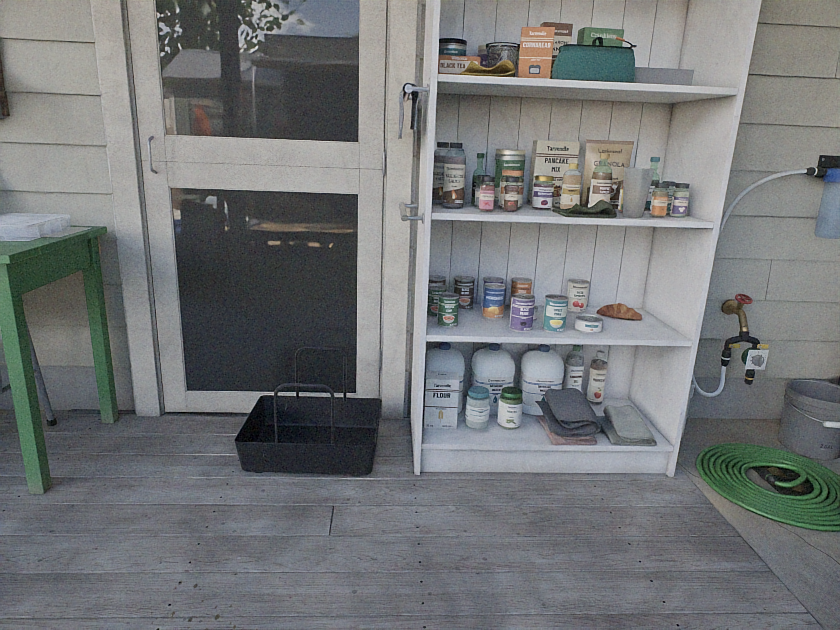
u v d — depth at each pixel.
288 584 1.435
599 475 1.972
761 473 1.990
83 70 1.930
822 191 2.169
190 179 2.038
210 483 1.839
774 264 2.244
